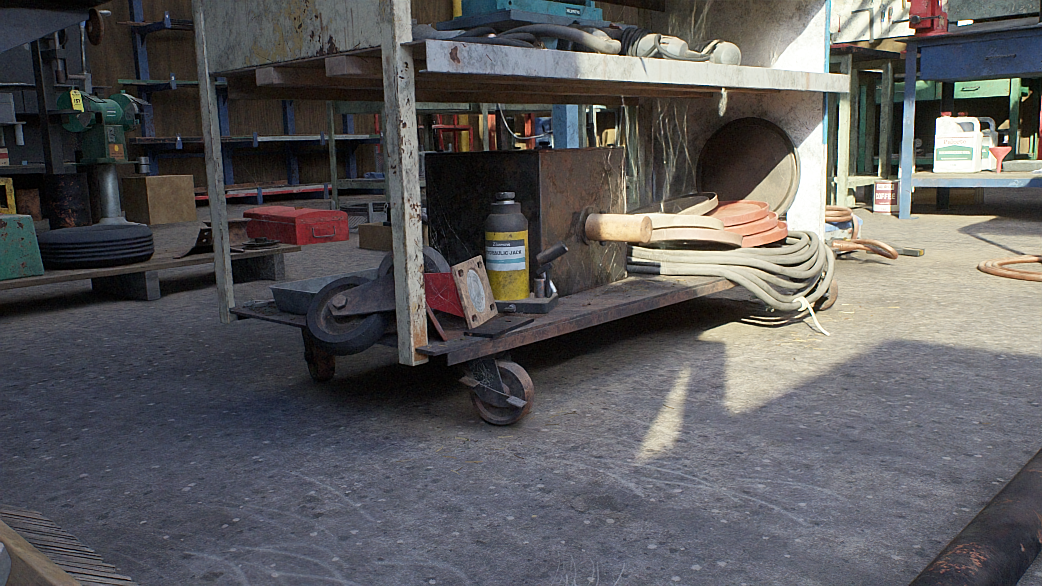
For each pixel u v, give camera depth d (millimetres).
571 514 1009
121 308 2495
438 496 1074
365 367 1724
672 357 1721
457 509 1033
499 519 1002
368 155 8811
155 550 952
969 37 3996
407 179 1177
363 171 8784
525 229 1448
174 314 2372
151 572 902
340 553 930
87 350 1961
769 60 2192
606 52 1424
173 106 7304
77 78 4863
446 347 1210
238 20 1401
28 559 693
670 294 1604
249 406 1484
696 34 2321
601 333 1959
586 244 1629
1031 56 3841
